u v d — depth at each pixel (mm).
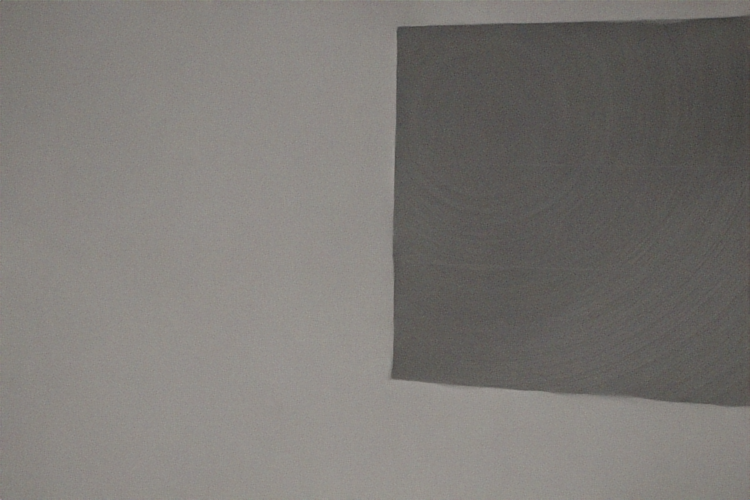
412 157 141
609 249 137
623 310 139
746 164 130
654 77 129
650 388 142
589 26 130
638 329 140
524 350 145
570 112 133
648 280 137
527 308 143
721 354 138
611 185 135
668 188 133
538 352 145
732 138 129
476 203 140
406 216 144
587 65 131
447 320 147
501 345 146
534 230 139
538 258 140
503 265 142
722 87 128
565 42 131
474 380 149
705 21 126
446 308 146
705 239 134
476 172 139
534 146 136
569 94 133
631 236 136
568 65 132
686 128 130
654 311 138
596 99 132
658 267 136
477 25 133
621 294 139
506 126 136
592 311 141
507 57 133
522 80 134
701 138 130
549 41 131
